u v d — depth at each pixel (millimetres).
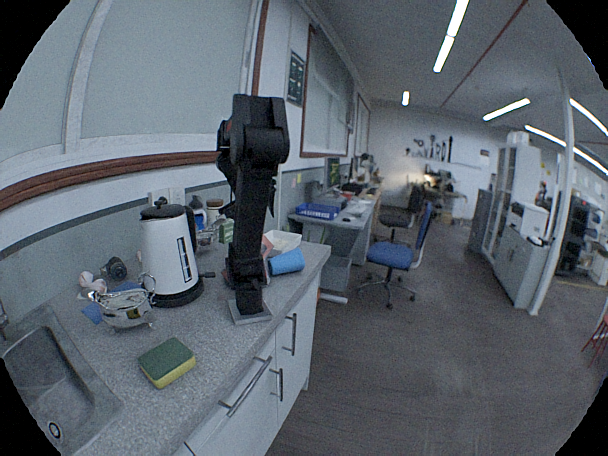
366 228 2793
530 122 3768
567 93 1083
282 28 1373
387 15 1840
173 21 639
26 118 253
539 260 1805
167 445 219
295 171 2116
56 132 403
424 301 2257
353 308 2142
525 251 1981
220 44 950
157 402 283
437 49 2353
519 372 1181
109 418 209
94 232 592
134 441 196
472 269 2987
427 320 1962
